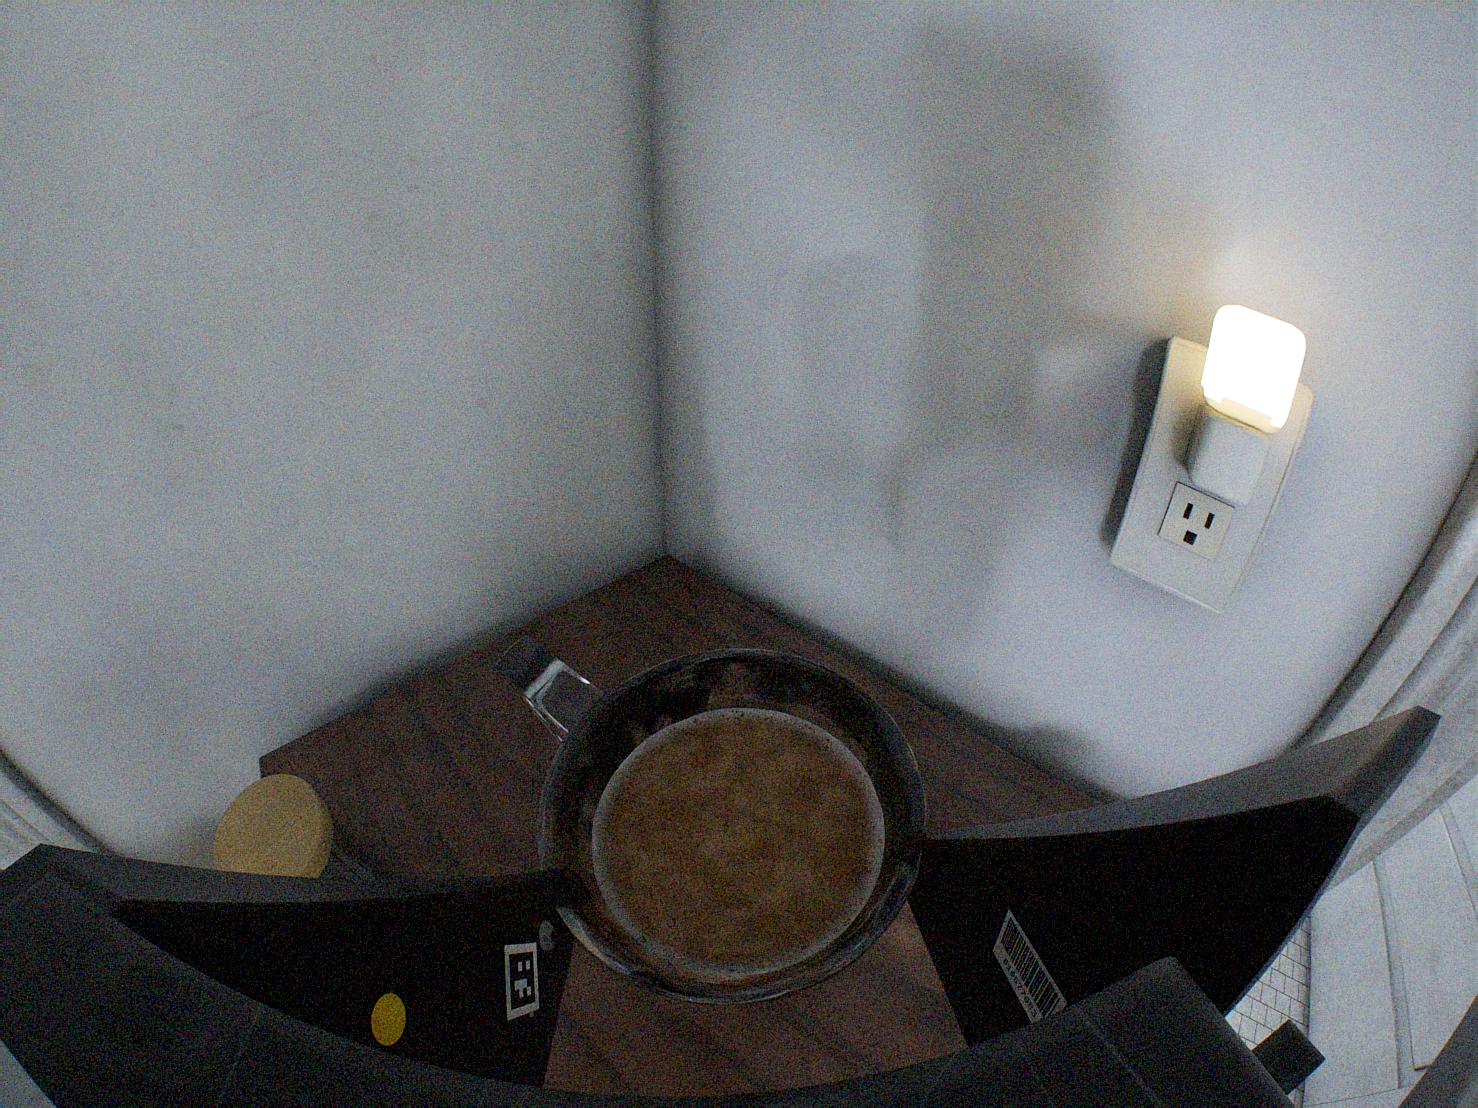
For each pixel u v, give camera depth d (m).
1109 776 0.266
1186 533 0.181
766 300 0.354
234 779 0.284
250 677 0.285
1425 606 0.076
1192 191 0.125
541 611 0.491
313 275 0.234
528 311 0.364
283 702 0.313
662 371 0.473
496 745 0.326
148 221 0.132
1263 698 0.168
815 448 0.378
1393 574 0.096
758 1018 0.175
